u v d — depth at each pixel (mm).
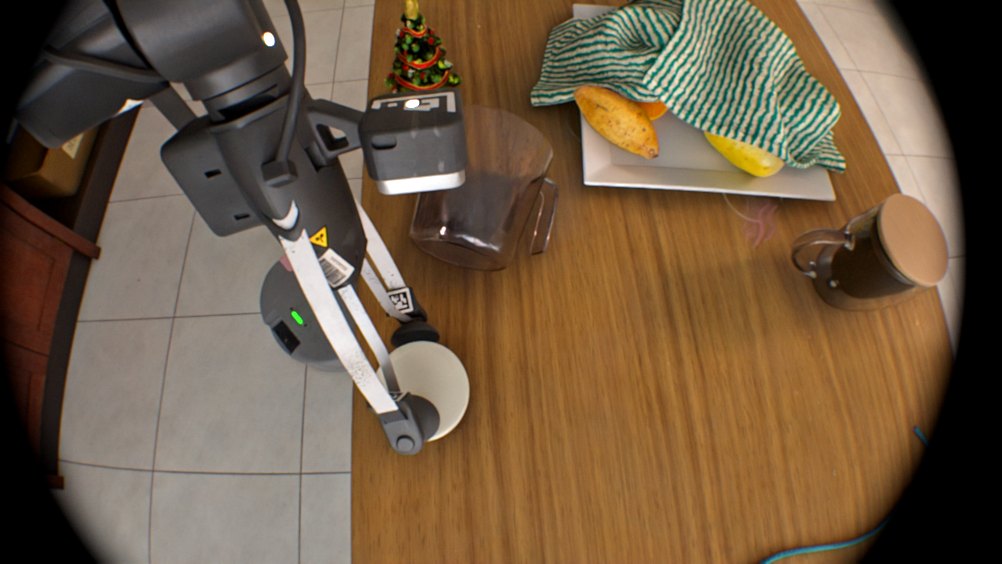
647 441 378
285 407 1115
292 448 1074
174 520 998
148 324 1208
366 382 233
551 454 376
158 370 1154
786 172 477
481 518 356
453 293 436
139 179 1417
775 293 429
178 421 1099
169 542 975
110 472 1039
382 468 373
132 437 1079
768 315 420
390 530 353
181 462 1057
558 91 494
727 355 406
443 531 352
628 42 464
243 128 166
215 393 1130
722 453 371
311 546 982
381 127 178
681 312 424
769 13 604
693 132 500
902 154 1416
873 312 418
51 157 1133
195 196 187
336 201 204
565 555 343
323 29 1682
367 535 351
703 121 435
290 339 1077
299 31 150
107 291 1251
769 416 382
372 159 182
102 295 1246
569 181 486
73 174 1239
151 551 962
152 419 1100
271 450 1072
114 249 1310
